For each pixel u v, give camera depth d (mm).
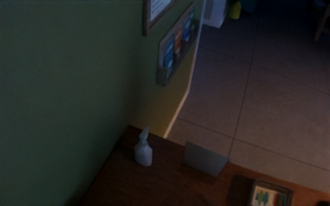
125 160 933
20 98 393
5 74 339
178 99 2117
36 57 403
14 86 369
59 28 437
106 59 676
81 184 770
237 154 2027
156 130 1673
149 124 1424
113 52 702
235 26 3564
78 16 481
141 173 900
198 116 2294
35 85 426
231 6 3634
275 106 2456
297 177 1870
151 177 892
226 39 3268
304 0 5119
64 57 488
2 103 350
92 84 648
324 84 2812
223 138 2137
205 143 2090
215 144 2088
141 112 1188
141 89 1070
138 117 1168
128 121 1045
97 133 780
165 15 967
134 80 950
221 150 2049
